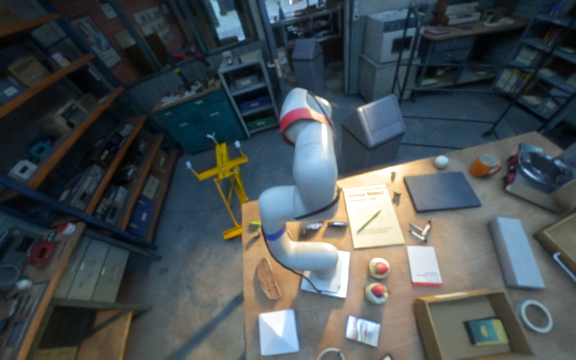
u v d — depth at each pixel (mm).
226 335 1282
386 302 602
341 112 2562
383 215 783
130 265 1797
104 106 1566
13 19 956
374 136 1225
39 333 763
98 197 1367
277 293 681
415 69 2048
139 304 1532
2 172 1051
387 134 1240
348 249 739
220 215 1946
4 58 1113
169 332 1354
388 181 881
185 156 2720
